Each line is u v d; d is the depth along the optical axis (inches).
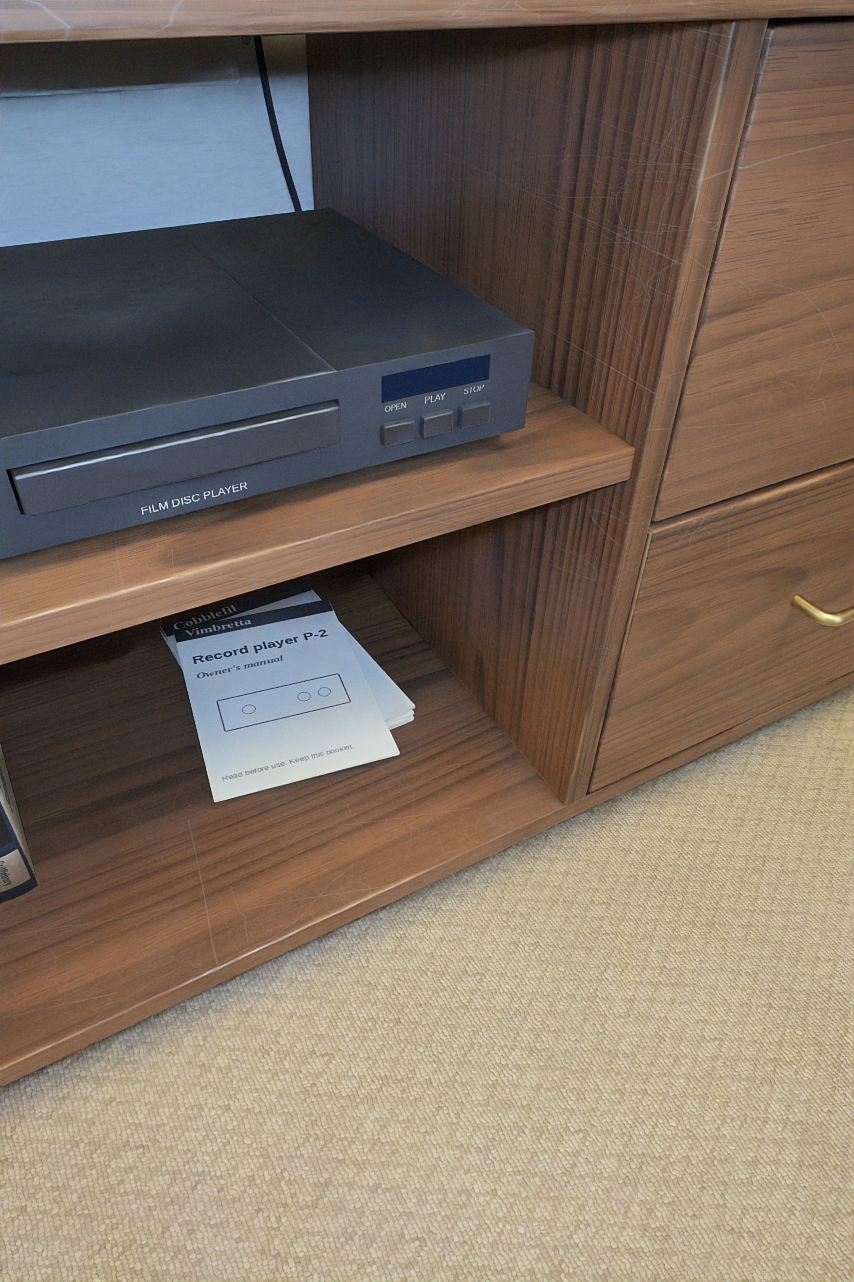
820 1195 22.17
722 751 33.61
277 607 32.90
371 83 23.88
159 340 16.12
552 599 23.87
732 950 27.26
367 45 23.47
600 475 18.87
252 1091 23.67
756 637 26.45
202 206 28.88
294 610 32.57
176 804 26.50
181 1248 20.91
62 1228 21.15
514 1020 25.37
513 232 20.43
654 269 16.93
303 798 26.82
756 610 25.46
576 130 17.62
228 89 27.25
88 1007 21.68
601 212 17.71
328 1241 21.11
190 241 20.62
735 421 19.78
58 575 14.91
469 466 18.13
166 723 29.03
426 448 17.34
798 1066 24.61
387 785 27.31
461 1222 21.49
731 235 16.42
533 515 23.41
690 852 30.01
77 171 26.54
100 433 13.87
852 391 21.36
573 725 24.96
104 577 14.90
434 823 26.25
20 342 15.86
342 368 15.42
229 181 28.84
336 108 26.03
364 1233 21.25
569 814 27.30
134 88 25.42
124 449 14.13
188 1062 24.20
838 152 16.52
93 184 26.95
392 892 24.69
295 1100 23.53
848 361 20.56
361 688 29.52
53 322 16.61
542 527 23.21
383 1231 21.30
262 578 15.93
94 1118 23.04
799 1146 23.03
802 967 26.90
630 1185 22.22
